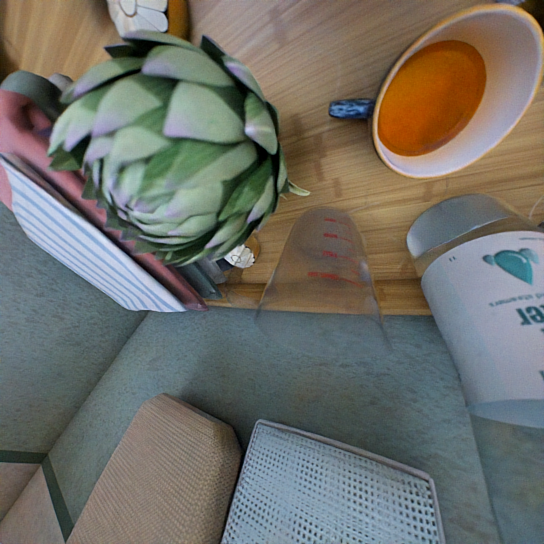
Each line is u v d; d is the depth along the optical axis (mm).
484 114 72
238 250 221
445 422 118
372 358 174
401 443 121
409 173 88
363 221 171
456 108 78
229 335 271
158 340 323
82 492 171
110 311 336
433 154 93
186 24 100
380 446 125
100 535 100
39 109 92
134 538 95
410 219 154
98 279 245
